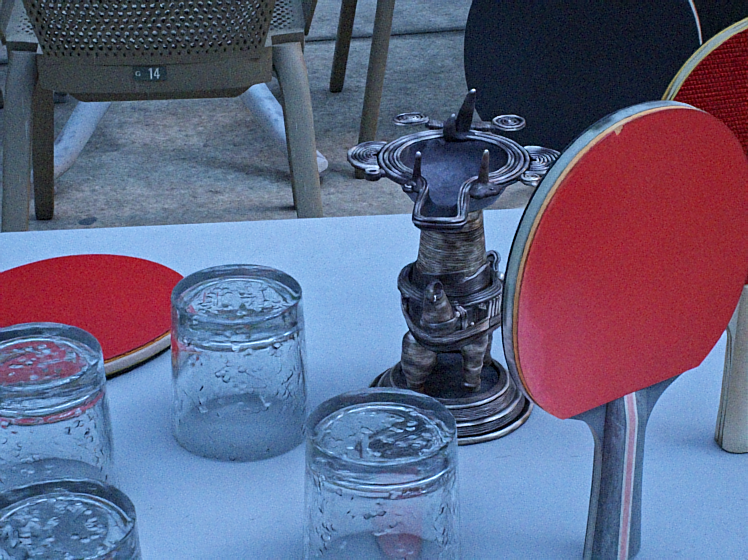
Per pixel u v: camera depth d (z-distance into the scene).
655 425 1.026
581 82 1.109
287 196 3.141
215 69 2.491
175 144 3.361
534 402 0.829
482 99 1.135
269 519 0.940
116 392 1.061
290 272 1.206
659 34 1.079
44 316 1.114
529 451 1.001
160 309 1.125
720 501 0.955
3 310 1.121
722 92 0.896
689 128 0.814
